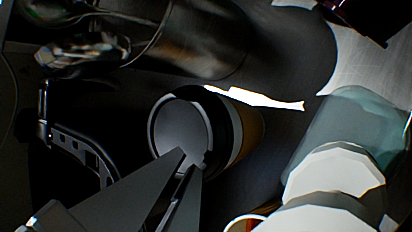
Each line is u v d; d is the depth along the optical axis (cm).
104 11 18.3
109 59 12.0
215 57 20.8
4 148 37.2
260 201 24.2
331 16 19.9
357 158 6.4
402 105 16.9
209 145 14.4
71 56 10.1
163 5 24.1
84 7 17.6
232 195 26.0
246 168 25.0
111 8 19.9
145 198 9.1
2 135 35.9
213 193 27.2
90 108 36.6
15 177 41.7
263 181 24.1
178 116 15.8
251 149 20.4
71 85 23.4
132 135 20.4
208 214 27.7
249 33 23.6
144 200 8.9
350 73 19.4
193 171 13.5
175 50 16.9
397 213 17.0
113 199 7.8
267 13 23.3
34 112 25.5
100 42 10.8
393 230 17.0
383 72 17.8
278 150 23.2
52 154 34.4
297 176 7.3
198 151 15.2
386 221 17.5
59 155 35.6
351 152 6.6
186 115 15.4
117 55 12.3
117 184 8.4
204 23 17.3
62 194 36.4
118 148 17.5
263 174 24.1
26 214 47.7
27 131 30.1
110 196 7.7
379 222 6.0
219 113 15.0
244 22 22.7
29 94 37.5
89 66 11.5
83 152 17.7
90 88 25.5
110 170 16.0
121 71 35.3
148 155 18.8
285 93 22.7
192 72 21.5
